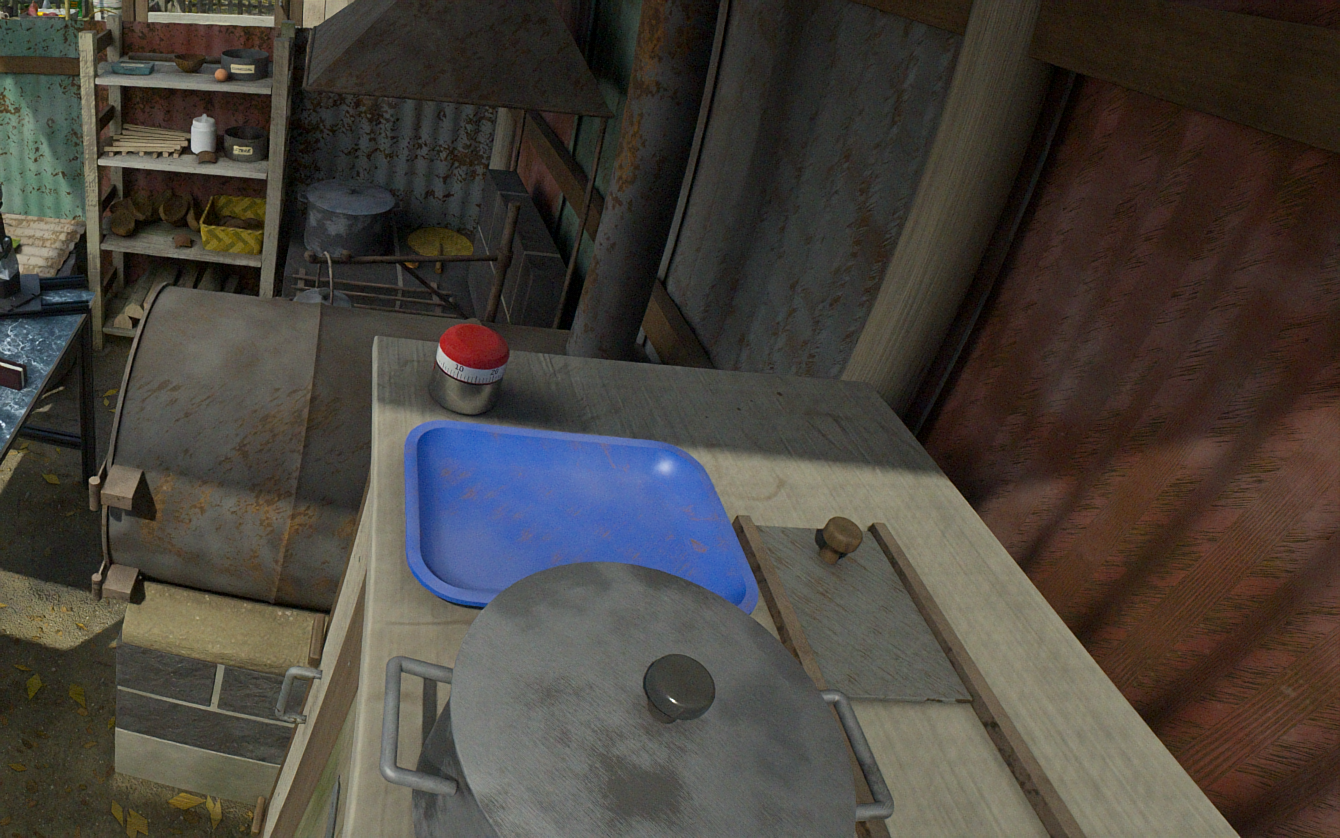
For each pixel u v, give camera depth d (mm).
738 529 429
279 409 1192
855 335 666
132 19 4345
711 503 438
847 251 698
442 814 273
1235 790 173
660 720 237
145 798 1478
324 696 717
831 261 733
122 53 3078
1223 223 246
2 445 1616
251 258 2827
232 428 1201
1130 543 280
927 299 499
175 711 1358
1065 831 176
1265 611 185
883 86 638
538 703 266
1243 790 169
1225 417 232
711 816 196
